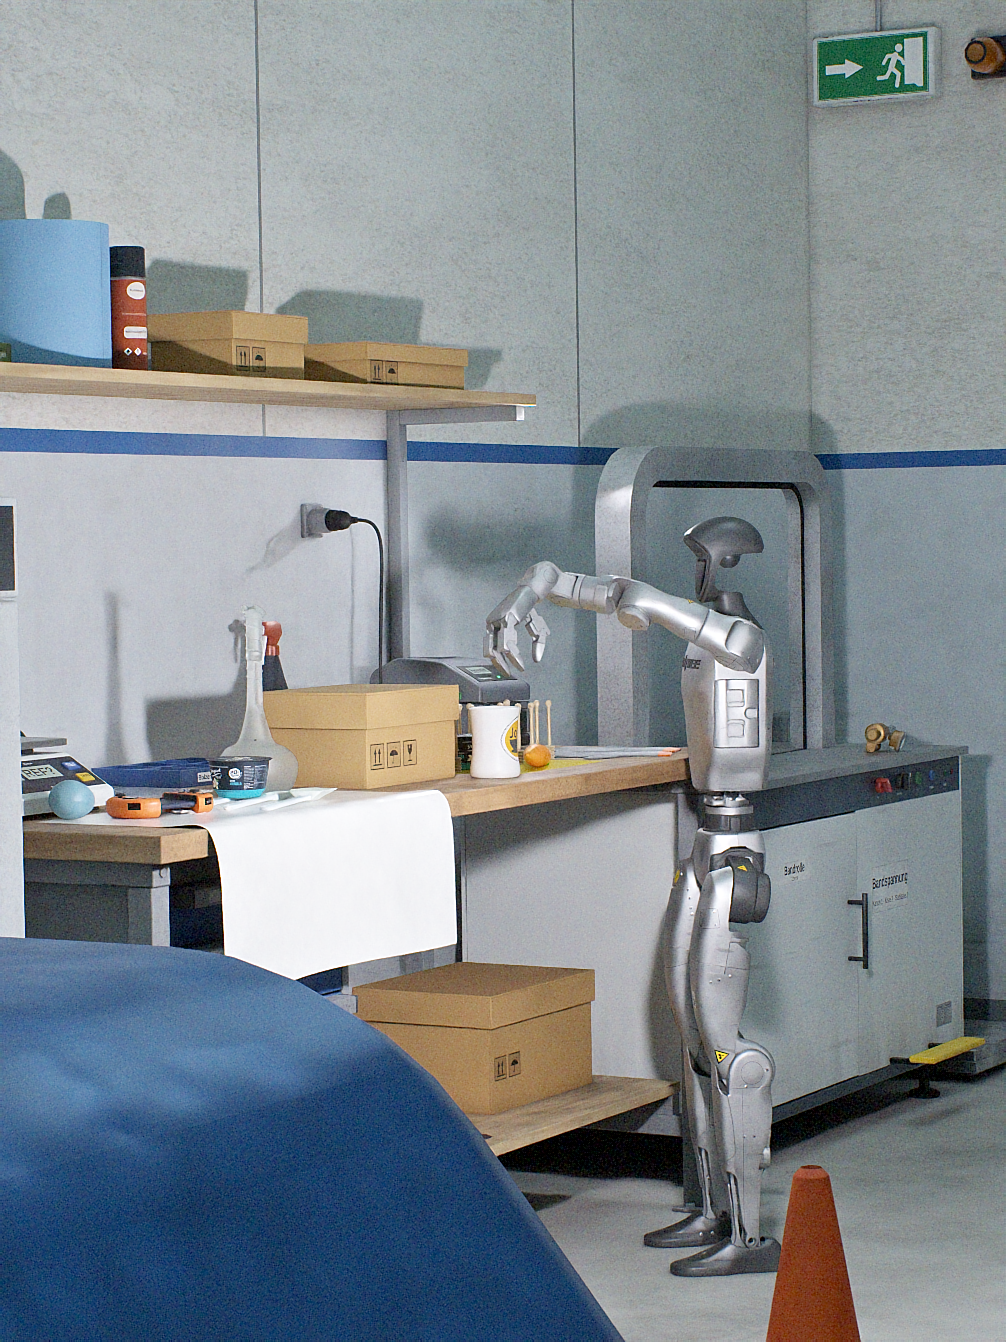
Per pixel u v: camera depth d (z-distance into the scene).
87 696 5.689
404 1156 0.142
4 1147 0.125
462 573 6.804
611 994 6.527
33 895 4.837
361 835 5.030
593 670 7.309
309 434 6.296
